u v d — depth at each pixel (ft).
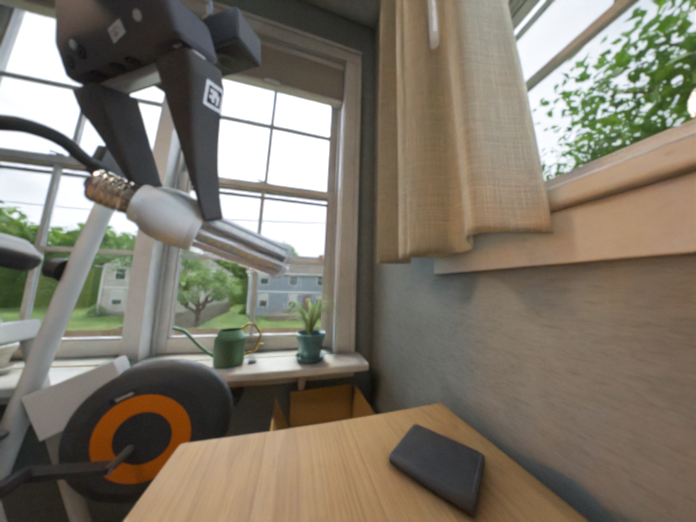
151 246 2.389
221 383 1.705
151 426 1.453
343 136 3.301
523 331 1.013
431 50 1.401
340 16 3.591
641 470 0.616
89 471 1.183
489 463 0.910
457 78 0.912
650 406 0.612
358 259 3.152
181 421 1.508
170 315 2.579
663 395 0.590
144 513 0.658
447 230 1.228
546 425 0.881
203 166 0.484
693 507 0.523
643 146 0.803
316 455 0.948
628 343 0.669
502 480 0.824
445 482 0.762
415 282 2.026
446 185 1.266
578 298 0.810
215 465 0.864
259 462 0.894
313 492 0.767
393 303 2.459
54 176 2.367
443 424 1.192
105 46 0.395
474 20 0.935
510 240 1.057
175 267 2.650
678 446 0.556
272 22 3.102
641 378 0.635
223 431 1.638
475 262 1.272
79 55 0.411
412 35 1.445
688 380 0.551
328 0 3.389
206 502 0.708
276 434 1.077
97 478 1.326
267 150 3.326
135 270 2.315
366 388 2.962
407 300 2.152
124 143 0.490
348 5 3.453
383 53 2.041
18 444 1.318
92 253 1.560
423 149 1.310
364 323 3.066
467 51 0.902
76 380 1.405
